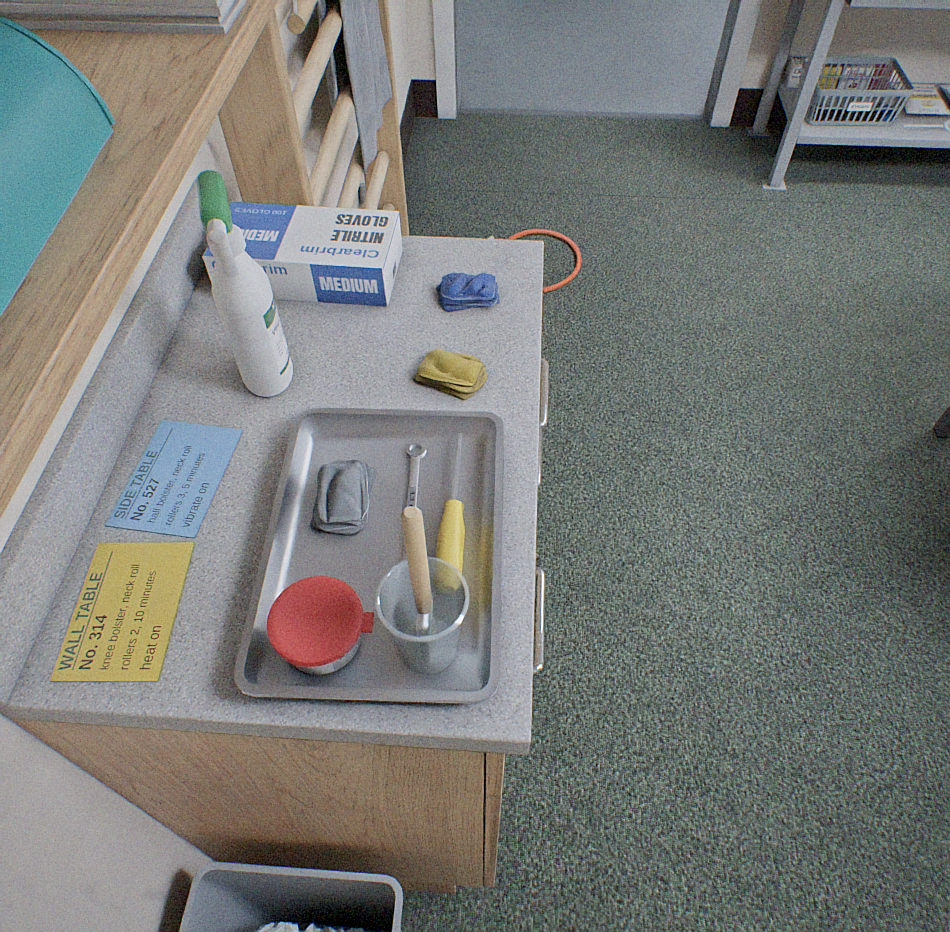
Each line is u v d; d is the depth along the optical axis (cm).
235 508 83.0
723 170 282.7
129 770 85.1
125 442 88.7
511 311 102.1
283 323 101.0
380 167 194.4
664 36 349.7
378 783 82.0
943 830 145.5
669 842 144.6
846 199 271.0
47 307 40.0
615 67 331.9
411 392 93.2
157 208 47.6
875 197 271.6
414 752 72.2
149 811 101.5
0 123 42.0
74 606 75.9
